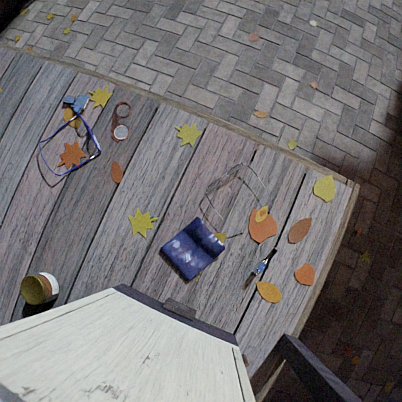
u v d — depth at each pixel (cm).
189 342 58.8
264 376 79.3
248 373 79.6
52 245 86.7
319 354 173.5
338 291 179.4
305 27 208.0
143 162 89.6
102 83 94.0
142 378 35.2
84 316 46.7
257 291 83.3
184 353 51.3
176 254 83.8
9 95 95.0
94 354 35.6
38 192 89.3
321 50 204.7
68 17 216.3
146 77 204.1
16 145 92.0
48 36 214.2
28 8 221.1
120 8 215.2
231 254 85.1
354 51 204.3
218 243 82.9
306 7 211.2
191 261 83.9
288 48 205.2
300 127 195.8
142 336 50.7
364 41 205.8
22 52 97.9
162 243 86.1
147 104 92.3
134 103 92.5
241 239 85.6
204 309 83.0
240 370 53.5
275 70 202.7
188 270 83.1
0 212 88.7
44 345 31.0
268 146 89.5
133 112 92.0
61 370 27.8
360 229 184.3
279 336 81.1
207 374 45.5
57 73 95.4
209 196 87.6
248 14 210.6
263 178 88.0
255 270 80.5
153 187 88.4
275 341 80.9
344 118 196.0
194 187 88.1
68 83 94.6
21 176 90.5
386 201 186.8
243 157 89.0
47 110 93.4
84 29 213.1
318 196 86.8
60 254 86.2
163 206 87.6
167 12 212.8
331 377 48.4
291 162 88.5
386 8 211.4
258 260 84.6
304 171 88.0
